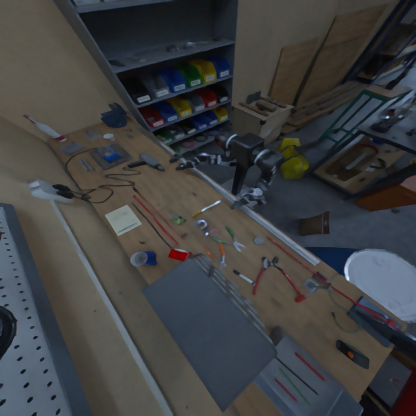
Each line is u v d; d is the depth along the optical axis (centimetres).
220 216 78.9
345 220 166.4
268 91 220.1
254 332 36.9
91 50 86.2
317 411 44.9
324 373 48.9
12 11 70.2
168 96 118.6
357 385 47.7
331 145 229.7
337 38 207.4
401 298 71.0
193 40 115.3
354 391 47.1
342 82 329.1
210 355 34.9
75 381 25.0
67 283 40.2
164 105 142.3
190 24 107.6
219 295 41.0
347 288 61.3
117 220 78.7
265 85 206.2
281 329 53.0
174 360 46.0
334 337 53.7
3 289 27.7
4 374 20.7
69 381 24.5
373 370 49.3
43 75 90.7
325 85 285.4
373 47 289.4
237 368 33.8
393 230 159.6
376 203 158.1
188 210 81.1
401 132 111.5
